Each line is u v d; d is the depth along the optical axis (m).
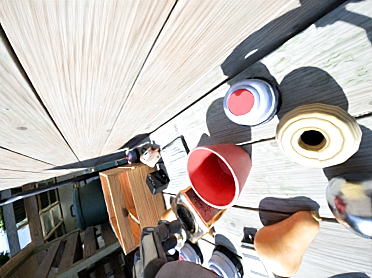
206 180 0.256
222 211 0.237
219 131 0.289
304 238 0.161
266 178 0.224
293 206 0.196
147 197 0.518
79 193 1.203
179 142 0.390
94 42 0.111
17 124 0.194
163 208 0.546
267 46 0.199
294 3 0.131
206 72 0.225
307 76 0.165
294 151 0.135
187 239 0.447
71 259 0.878
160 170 0.519
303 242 0.161
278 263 0.166
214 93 0.285
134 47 0.130
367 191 0.101
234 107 0.193
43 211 3.191
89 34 0.103
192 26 0.127
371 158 0.129
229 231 0.304
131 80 0.182
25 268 1.020
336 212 0.116
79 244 1.366
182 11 0.109
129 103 0.250
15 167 0.458
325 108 0.123
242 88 0.185
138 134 0.561
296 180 0.190
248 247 0.243
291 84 0.180
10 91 0.130
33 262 1.130
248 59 0.223
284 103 0.190
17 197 1.129
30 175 0.776
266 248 0.181
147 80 0.195
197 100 0.358
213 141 0.306
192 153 0.234
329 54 0.146
